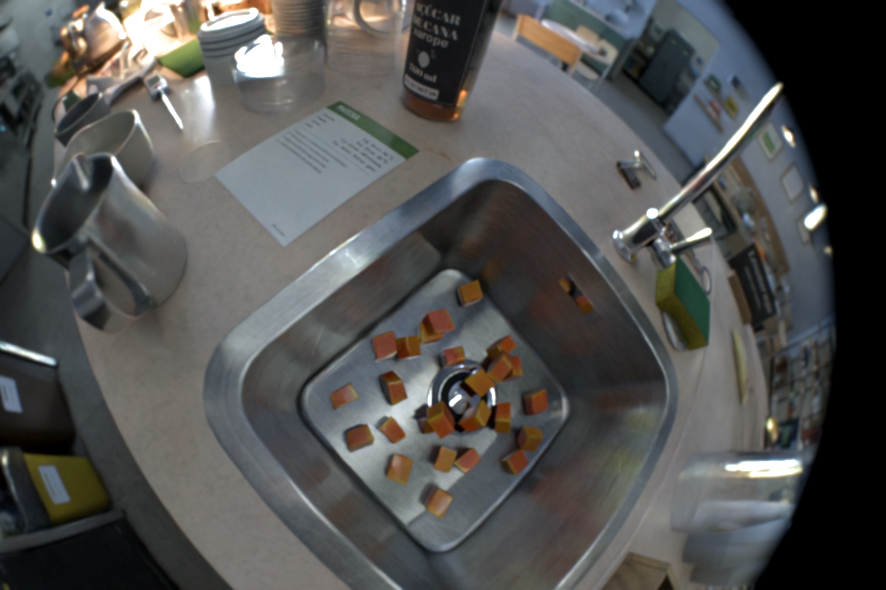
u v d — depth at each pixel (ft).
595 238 0.733
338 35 1.069
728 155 0.218
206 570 2.856
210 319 0.627
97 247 0.401
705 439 0.514
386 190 0.742
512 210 0.851
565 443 0.945
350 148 0.786
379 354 1.086
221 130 0.819
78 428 3.331
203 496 0.510
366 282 0.747
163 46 1.138
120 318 0.413
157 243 0.540
